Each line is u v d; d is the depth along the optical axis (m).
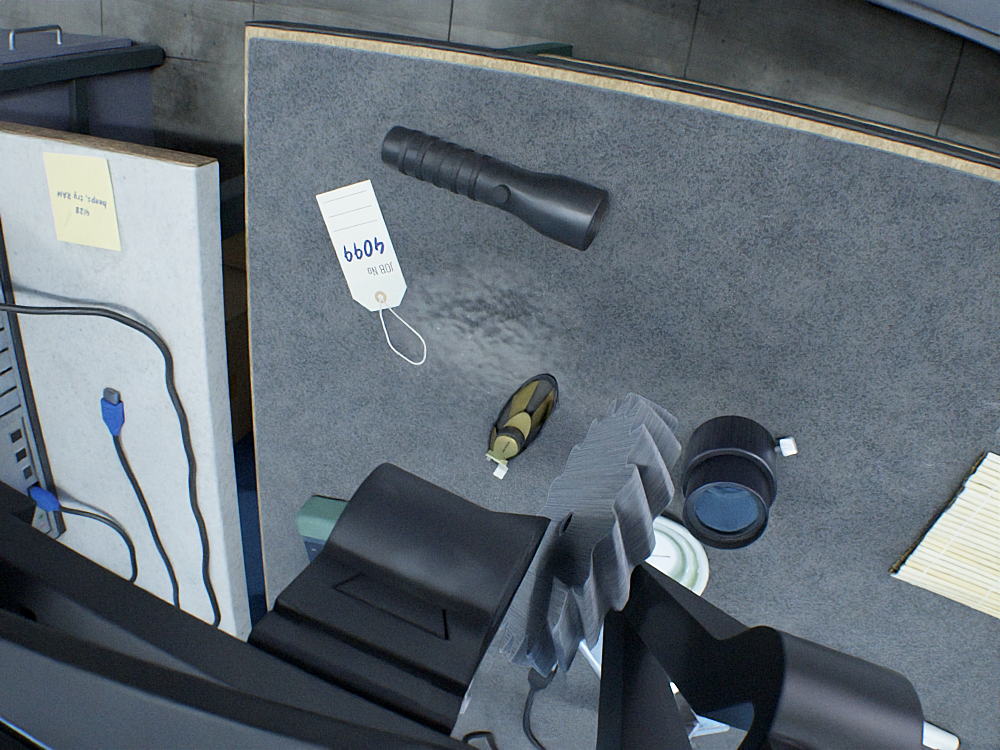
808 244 0.411
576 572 0.124
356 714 0.055
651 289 0.454
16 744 0.062
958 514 0.437
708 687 0.090
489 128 0.442
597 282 0.463
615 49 1.134
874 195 0.387
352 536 0.076
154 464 0.656
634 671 0.121
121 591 0.057
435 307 0.509
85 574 0.057
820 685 0.075
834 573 0.499
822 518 0.484
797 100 1.079
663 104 0.404
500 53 0.434
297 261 0.529
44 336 0.633
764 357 0.449
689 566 0.522
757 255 0.424
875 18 0.990
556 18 1.141
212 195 0.528
